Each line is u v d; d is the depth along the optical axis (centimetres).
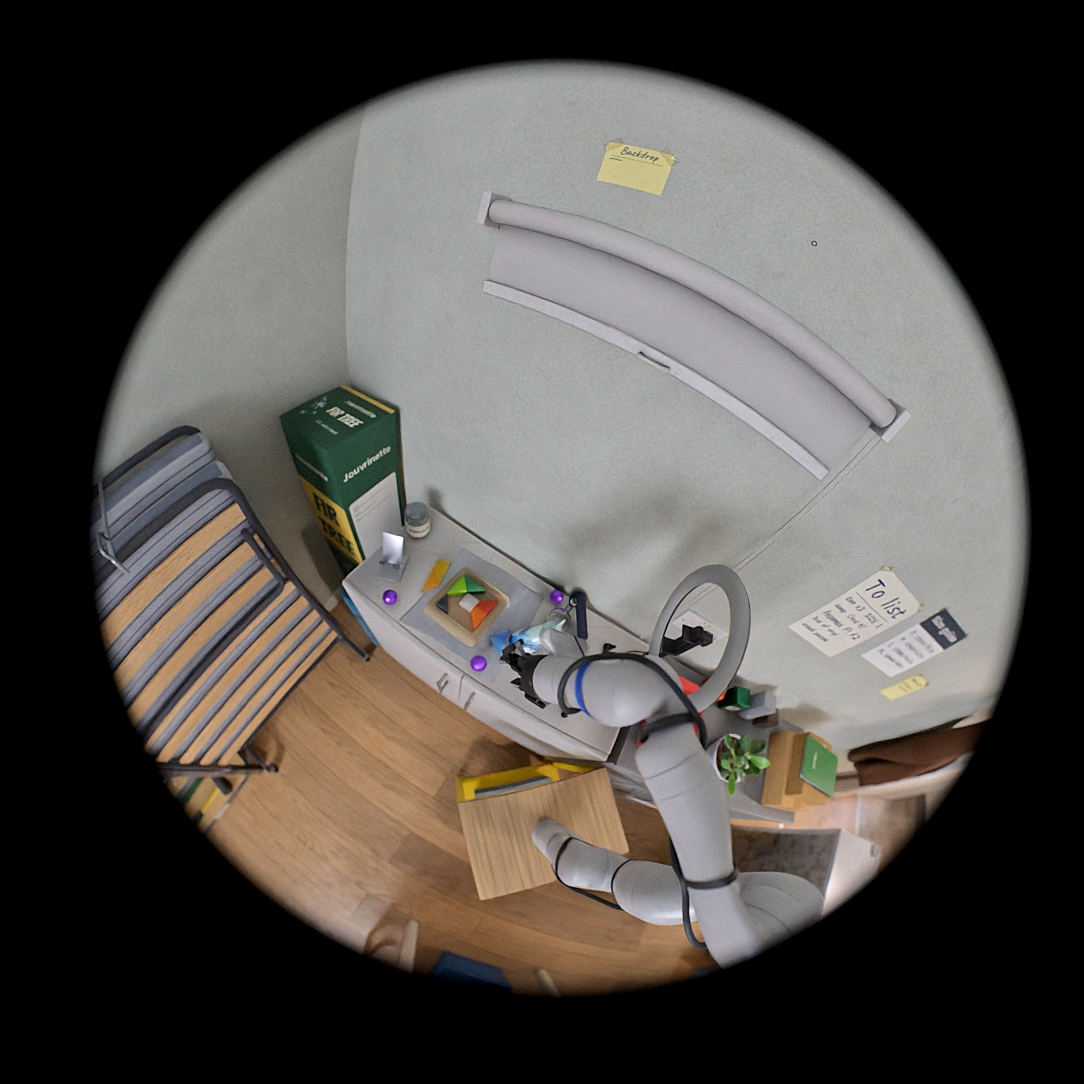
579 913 75.3
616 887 26.6
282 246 36.1
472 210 37.9
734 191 23.1
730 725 80.8
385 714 114.2
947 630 38.9
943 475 28.4
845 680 64.7
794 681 75.1
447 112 23.7
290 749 86.0
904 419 25.7
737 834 91.2
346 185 36.5
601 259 36.4
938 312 17.4
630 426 54.6
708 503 56.6
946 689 44.9
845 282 23.7
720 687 33.3
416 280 51.4
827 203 18.0
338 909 48.4
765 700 75.8
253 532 47.3
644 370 47.0
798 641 65.5
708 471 52.8
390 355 68.2
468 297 50.4
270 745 82.5
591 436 59.7
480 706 88.0
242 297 36.0
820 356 28.6
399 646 88.3
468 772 110.3
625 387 50.4
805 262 25.1
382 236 46.0
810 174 16.4
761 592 62.7
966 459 24.4
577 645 46.2
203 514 34.0
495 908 70.7
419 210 39.9
